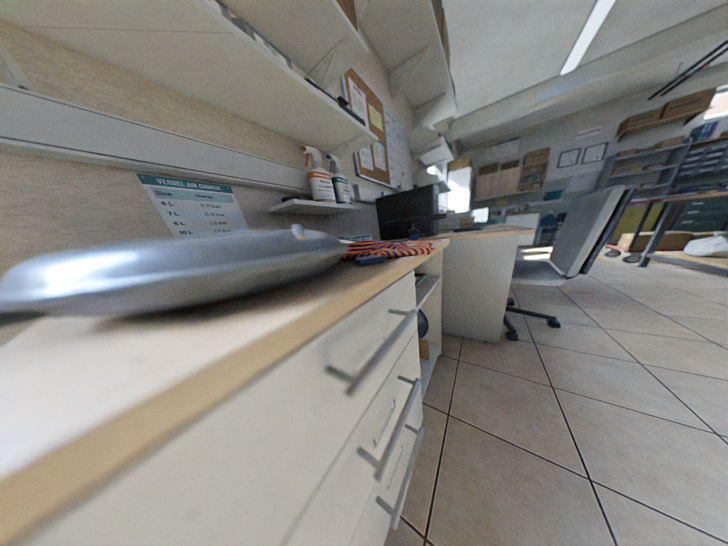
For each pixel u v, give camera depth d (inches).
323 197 24.21
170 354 3.52
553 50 66.89
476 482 16.59
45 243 11.19
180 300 4.73
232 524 3.78
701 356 26.85
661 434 18.46
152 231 14.76
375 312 8.35
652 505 14.23
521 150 131.55
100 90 12.27
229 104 17.07
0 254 10.17
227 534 3.71
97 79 12.14
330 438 6.34
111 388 2.75
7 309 3.73
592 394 23.20
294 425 4.93
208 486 3.35
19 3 9.17
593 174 117.18
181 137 14.59
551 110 106.05
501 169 134.80
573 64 71.76
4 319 4.40
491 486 16.23
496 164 134.82
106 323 5.81
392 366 10.85
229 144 18.55
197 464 3.18
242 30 12.55
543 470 16.86
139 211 14.11
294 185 23.49
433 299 28.89
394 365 11.21
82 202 12.09
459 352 33.58
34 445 1.99
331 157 25.16
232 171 17.69
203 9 10.24
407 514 15.20
